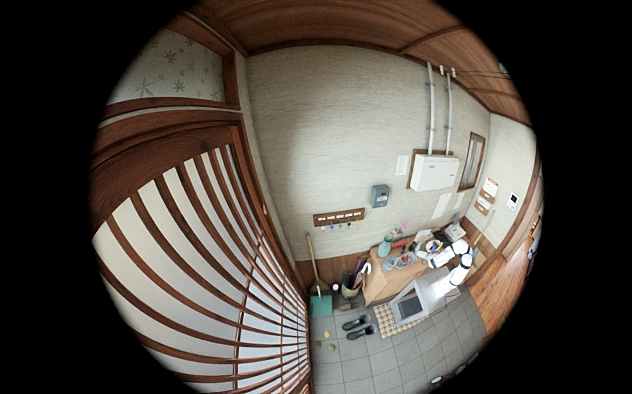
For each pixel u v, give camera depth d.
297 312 0.867
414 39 0.190
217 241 0.278
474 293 0.616
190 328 0.091
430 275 0.725
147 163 0.094
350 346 0.791
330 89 0.489
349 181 0.738
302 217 0.843
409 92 0.477
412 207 0.890
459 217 1.110
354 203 0.818
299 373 0.368
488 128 0.485
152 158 0.104
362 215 0.857
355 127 0.588
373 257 1.017
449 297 0.484
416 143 0.633
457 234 0.962
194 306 0.128
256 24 0.167
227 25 0.115
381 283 0.840
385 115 0.555
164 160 0.133
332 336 0.933
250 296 0.341
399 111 0.540
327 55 0.394
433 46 0.169
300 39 0.324
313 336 0.951
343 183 0.742
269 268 0.564
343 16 0.168
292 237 0.933
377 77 0.450
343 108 0.539
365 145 0.637
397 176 0.742
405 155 0.672
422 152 0.651
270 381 0.138
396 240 1.085
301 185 0.729
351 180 0.736
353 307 1.200
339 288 1.479
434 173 0.637
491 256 0.523
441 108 0.500
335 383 0.385
